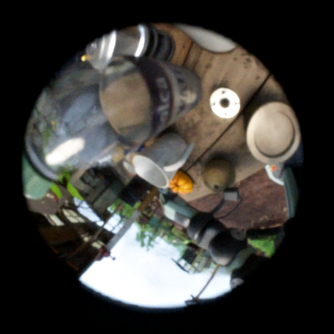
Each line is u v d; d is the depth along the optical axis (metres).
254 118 0.068
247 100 0.084
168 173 0.165
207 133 0.170
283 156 0.059
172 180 0.305
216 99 0.096
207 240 0.120
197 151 0.215
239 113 0.115
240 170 0.171
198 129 0.176
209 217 0.145
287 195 0.191
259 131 0.075
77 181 3.284
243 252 0.061
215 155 0.192
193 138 0.198
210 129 0.160
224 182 0.151
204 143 0.190
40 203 0.147
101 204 4.673
